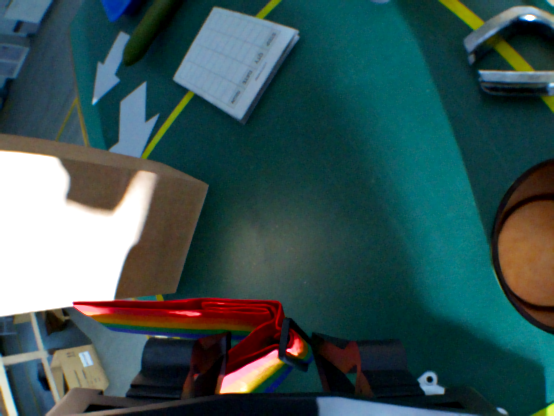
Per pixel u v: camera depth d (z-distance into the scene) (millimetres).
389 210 255
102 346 1971
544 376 203
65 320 2205
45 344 2635
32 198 206
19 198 197
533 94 183
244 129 320
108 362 1948
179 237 354
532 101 187
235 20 306
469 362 232
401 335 259
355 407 84
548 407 201
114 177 259
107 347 1934
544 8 160
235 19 306
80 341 2160
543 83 165
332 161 275
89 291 289
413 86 232
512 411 216
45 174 207
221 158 339
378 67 244
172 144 379
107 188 258
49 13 2953
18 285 223
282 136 298
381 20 236
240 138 324
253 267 328
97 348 2015
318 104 276
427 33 218
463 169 222
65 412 86
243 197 327
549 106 181
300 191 294
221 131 336
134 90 421
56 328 2194
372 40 243
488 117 207
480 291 225
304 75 280
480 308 226
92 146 492
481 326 226
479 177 217
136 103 415
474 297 227
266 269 320
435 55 219
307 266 297
